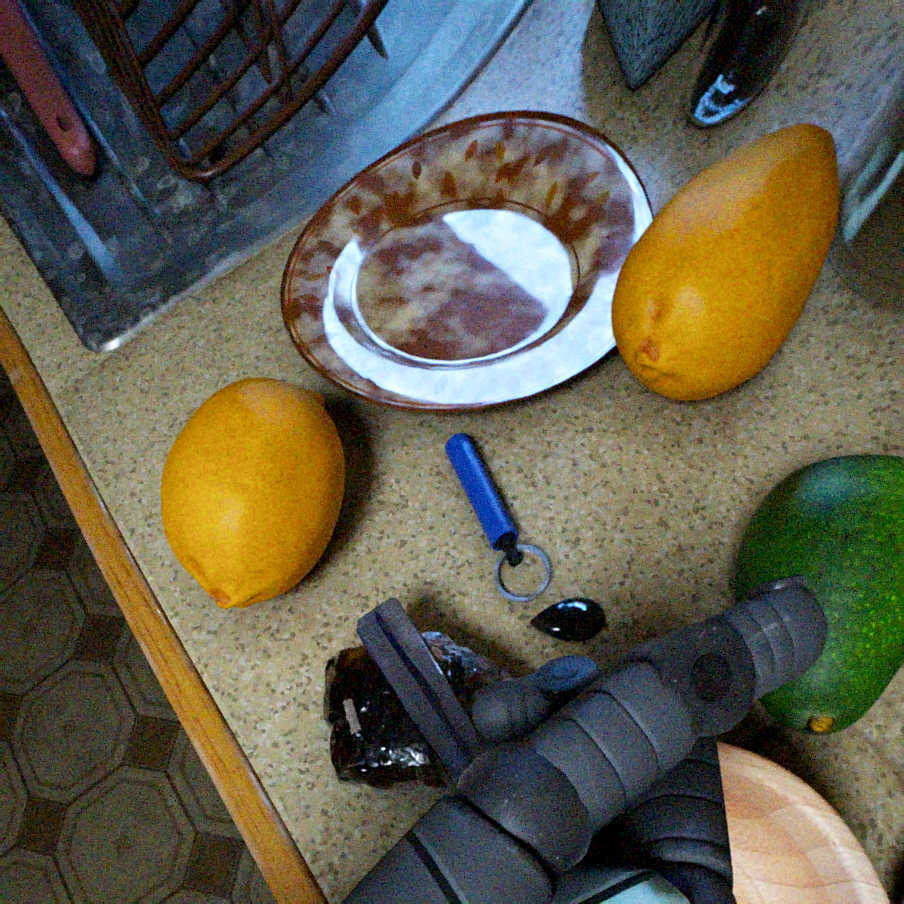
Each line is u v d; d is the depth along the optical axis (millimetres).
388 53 386
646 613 259
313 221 331
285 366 328
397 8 391
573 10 356
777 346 241
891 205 289
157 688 1347
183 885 1220
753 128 315
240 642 288
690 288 219
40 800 1324
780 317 228
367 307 320
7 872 1294
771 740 237
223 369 336
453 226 327
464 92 363
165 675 290
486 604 272
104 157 411
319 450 244
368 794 259
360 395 290
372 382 293
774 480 265
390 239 332
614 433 284
